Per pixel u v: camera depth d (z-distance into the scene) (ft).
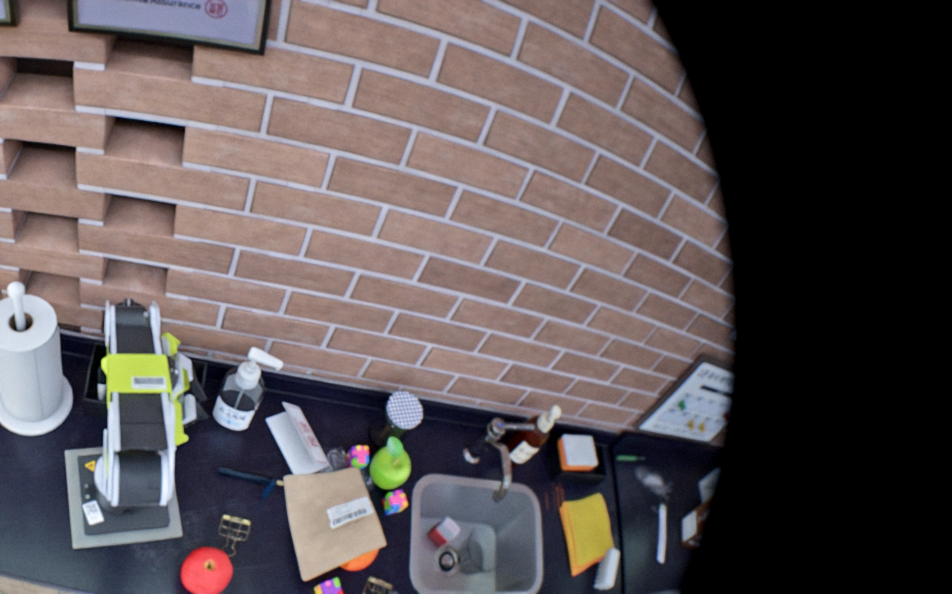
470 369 3.112
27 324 3.243
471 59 1.763
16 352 3.033
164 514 3.177
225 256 3.001
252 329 3.381
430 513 3.508
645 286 2.135
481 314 2.757
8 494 3.374
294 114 2.257
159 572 3.064
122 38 2.503
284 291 3.080
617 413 2.949
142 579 3.045
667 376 2.505
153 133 2.804
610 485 2.978
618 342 2.493
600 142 1.726
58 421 3.617
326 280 2.931
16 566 3.115
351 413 3.574
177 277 3.211
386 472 3.103
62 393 3.623
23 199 3.044
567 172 1.920
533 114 1.810
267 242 2.847
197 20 2.017
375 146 2.243
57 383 3.446
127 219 3.093
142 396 2.197
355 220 2.584
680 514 2.651
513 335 2.800
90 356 3.908
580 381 2.860
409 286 2.786
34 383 3.274
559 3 1.390
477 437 3.200
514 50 1.652
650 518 2.724
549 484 3.088
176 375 2.967
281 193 2.596
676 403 2.563
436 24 1.718
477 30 1.658
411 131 2.127
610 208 1.928
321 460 3.312
